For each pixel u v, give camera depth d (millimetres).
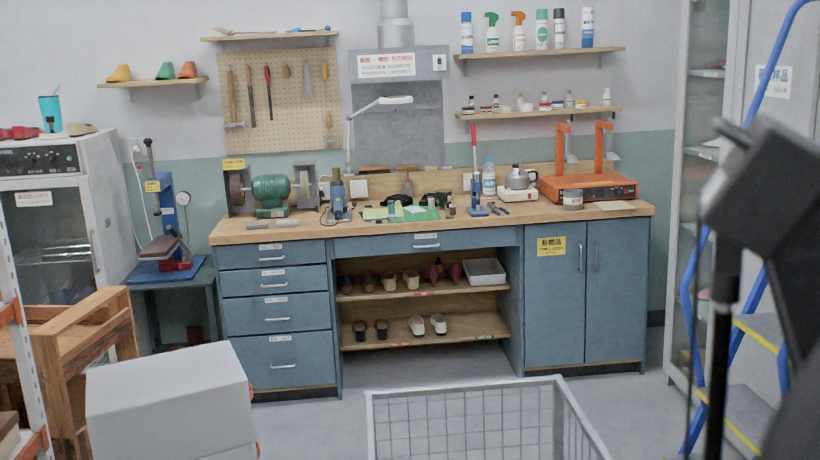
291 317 3129
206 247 3584
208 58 3344
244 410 1872
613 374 3387
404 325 3650
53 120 2999
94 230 3026
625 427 2930
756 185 668
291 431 3032
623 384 3286
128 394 1806
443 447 2854
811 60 2043
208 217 3544
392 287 3403
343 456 2828
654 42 3491
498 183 3556
